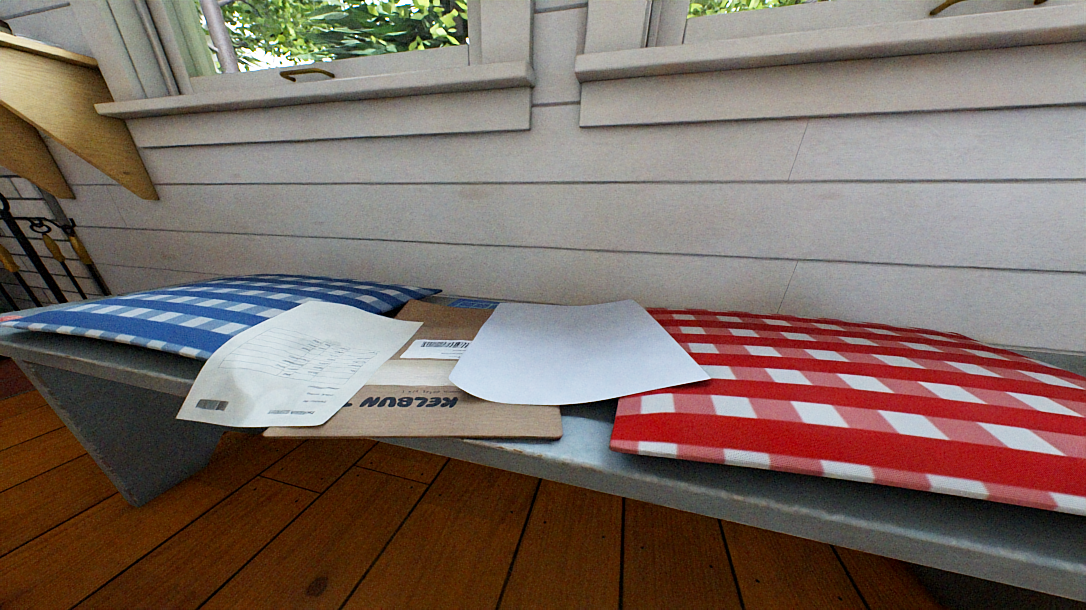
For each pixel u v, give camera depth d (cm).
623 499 59.7
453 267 65.1
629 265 55.7
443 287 67.8
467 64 54.3
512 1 43.5
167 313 37.2
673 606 43.5
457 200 59.1
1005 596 37.4
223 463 66.3
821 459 18.5
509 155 53.5
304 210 69.0
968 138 38.9
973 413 20.6
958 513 17.9
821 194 44.8
